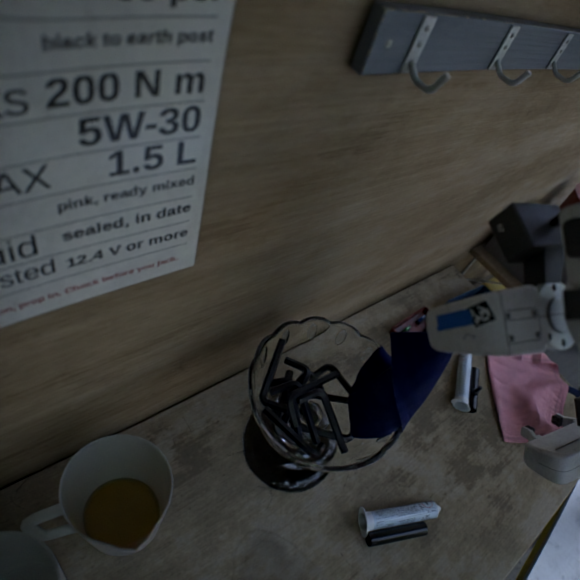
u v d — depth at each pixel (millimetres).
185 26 282
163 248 433
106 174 330
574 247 345
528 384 1029
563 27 578
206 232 460
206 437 736
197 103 333
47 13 226
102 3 239
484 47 484
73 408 562
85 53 255
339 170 526
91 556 580
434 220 867
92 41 252
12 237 318
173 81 307
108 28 252
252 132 394
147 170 351
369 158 547
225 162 402
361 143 512
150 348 569
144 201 373
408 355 531
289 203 513
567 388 1024
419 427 874
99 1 237
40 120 268
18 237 321
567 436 726
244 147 402
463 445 879
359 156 530
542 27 526
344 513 728
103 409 615
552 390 1017
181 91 317
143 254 422
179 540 630
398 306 1065
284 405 610
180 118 334
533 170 1027
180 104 325
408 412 561
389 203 681
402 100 498
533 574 929
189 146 359
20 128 263
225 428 755
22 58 234
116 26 254
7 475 582
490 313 352
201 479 693
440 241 999
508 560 755
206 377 756
